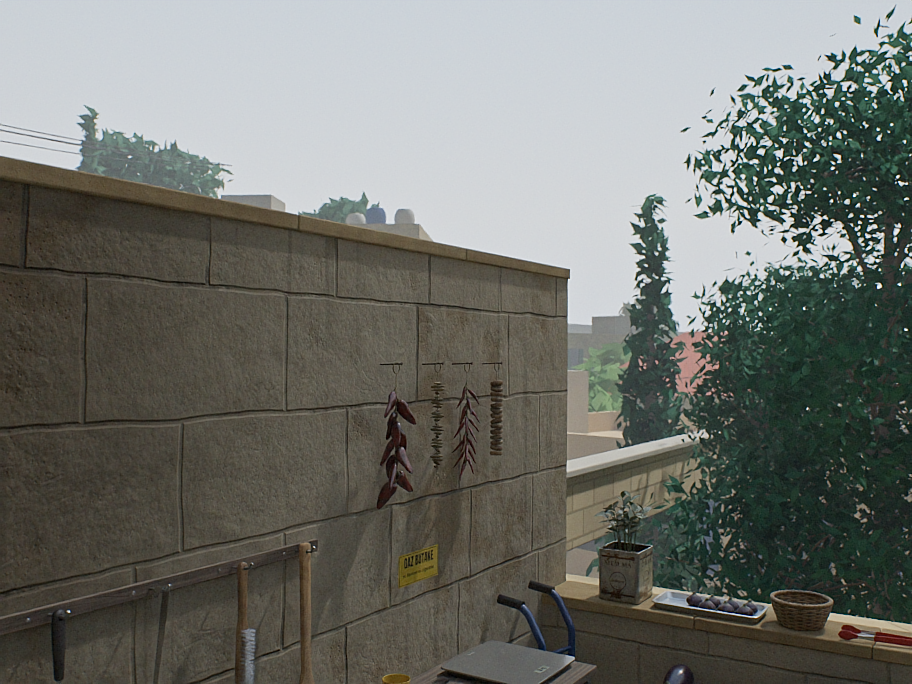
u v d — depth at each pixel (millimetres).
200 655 1866
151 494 1762
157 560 1774
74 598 1616
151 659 1760
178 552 1819
